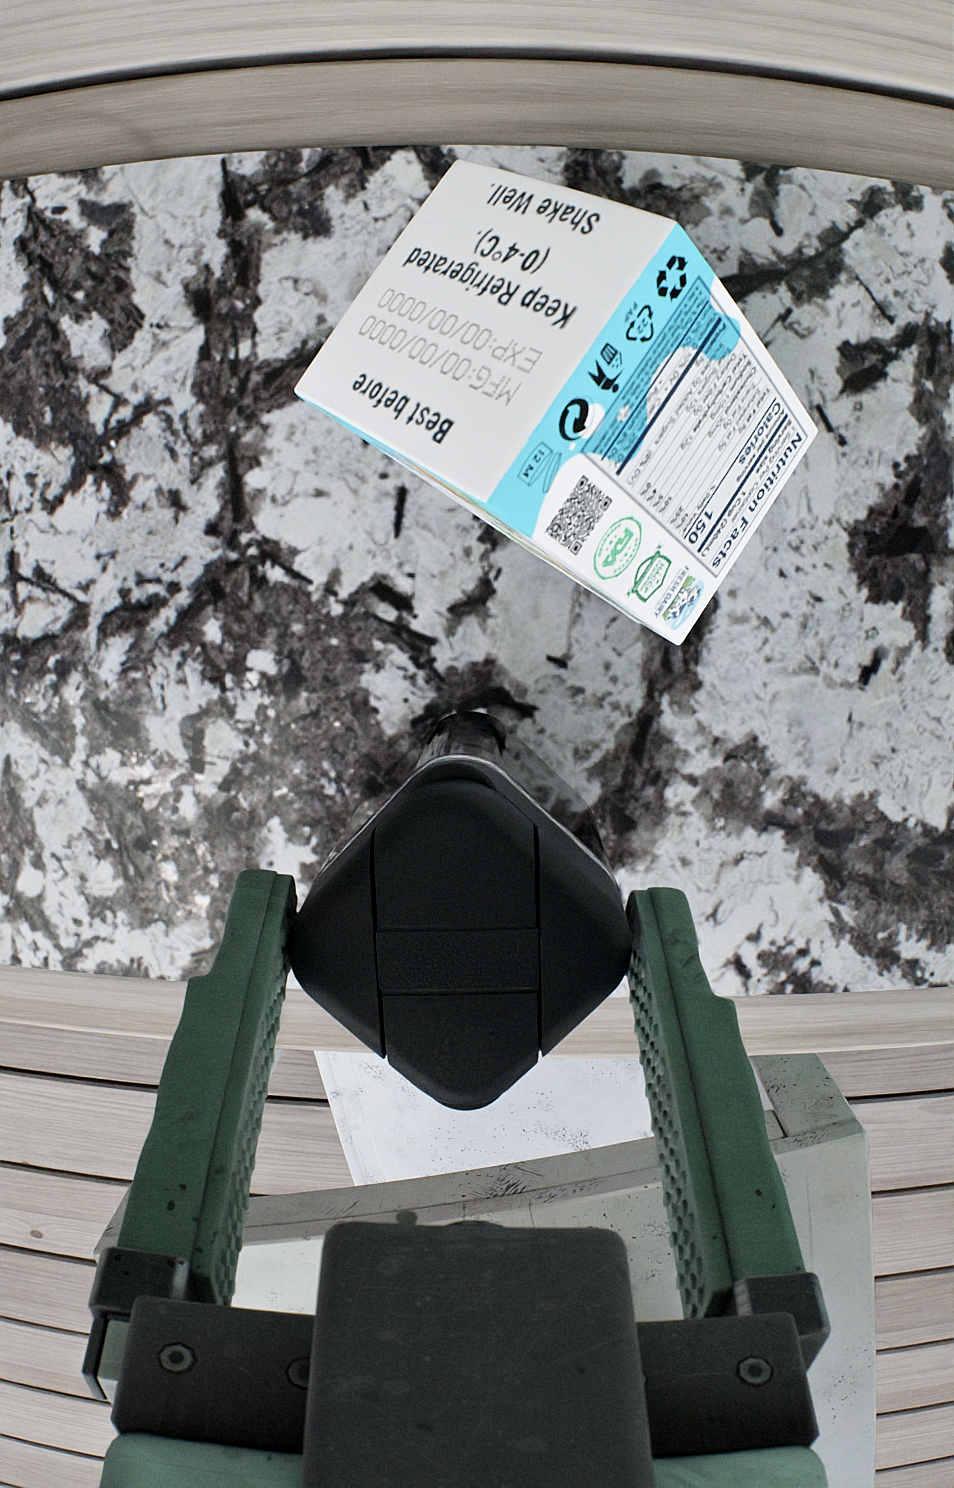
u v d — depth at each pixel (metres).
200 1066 0.162
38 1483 1.336
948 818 0.298
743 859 0.299
